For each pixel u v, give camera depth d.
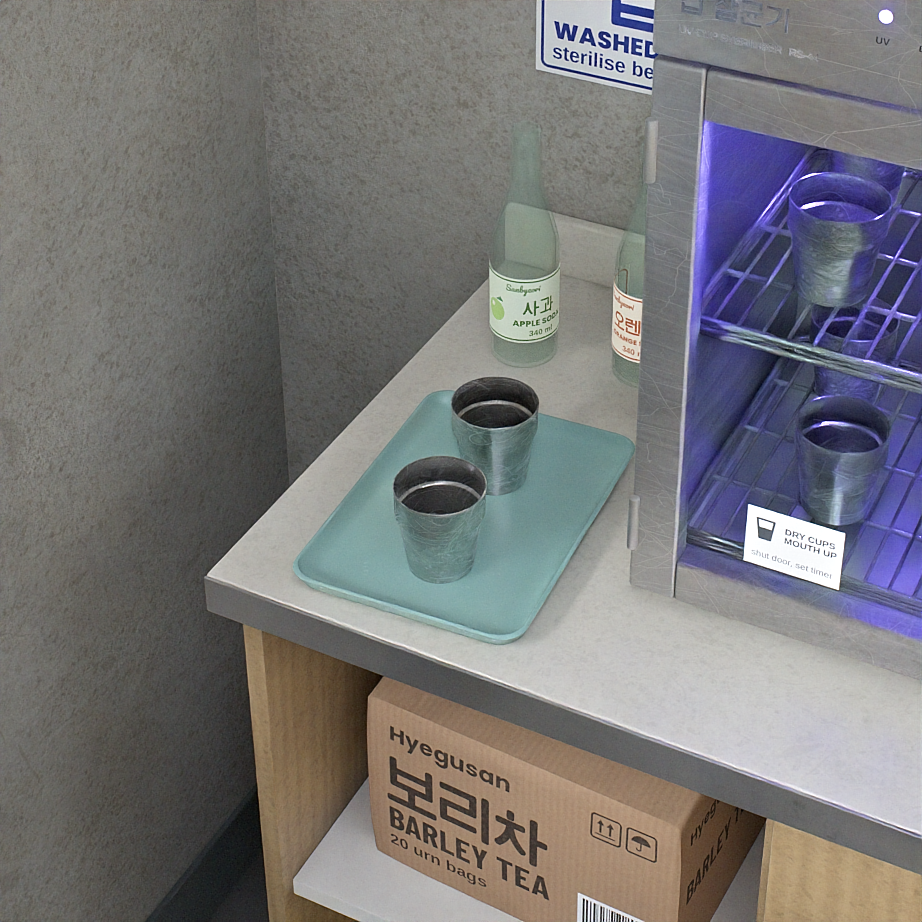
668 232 1.268
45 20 1.604
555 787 1.561
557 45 1.764
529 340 1.707
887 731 1.339
